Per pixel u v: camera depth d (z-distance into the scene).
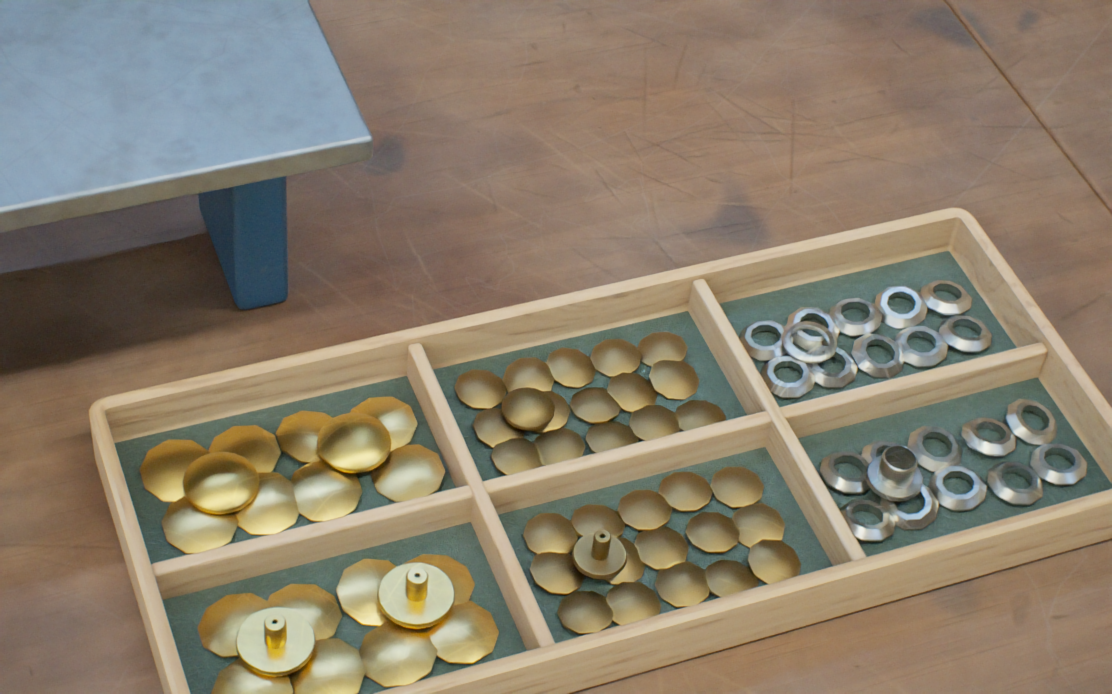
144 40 0.406
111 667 0.387
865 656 0.402
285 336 0.447
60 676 0.384
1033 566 0.420
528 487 0.409
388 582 0.393
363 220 0.473
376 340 0.427
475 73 0.512
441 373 0.436
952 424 0.438
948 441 0.432
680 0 0.538
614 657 0.385
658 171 0.493
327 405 0.428
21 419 0.426
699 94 0.513
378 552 0.403
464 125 0.498
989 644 0.406
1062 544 0.418
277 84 0.400
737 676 0.396
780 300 0.459
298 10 0.416
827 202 0.490
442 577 0.394
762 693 0.394
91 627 0.392
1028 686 0.400
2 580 0.398
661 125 0.504
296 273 0.460
